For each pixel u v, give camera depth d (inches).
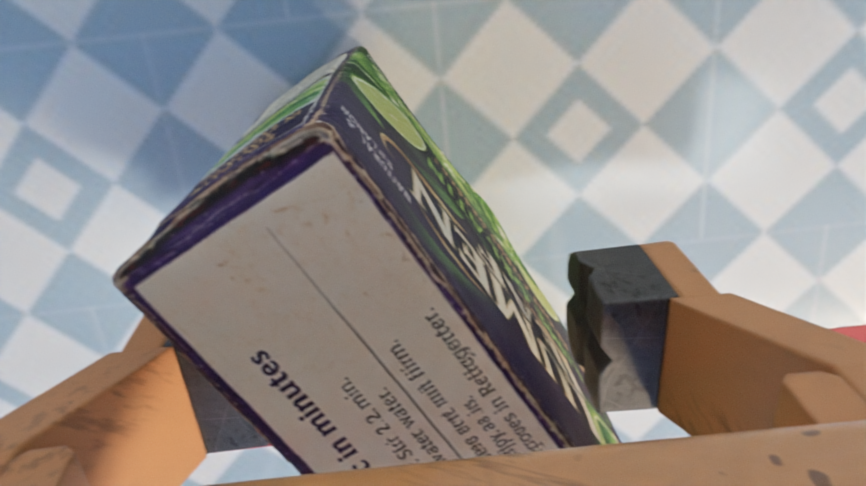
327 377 2.60
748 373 2.88
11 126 4.97
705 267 5.69
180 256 2.37
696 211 5.48
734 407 3.01
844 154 5.34
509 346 2.80
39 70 4.82
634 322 3.21
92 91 4.89
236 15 4.72
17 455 2.46
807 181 5.42
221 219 2.33
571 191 5.36
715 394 3.08
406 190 2.72
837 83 5.11
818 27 4.93
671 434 6.40
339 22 4.77
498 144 5.18
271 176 2.29
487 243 4.10
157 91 4.91
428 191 3.20
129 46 4.78
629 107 5.11
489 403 2.69
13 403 5.93
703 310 3.01
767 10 4.87
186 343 2.51
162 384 3.06
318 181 2.27
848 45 5.00
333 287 2.44
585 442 3.06
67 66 4.82
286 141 2.24
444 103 5.03
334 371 2.59
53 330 5.66
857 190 5.47
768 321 2.87
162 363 3.04
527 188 5.34
